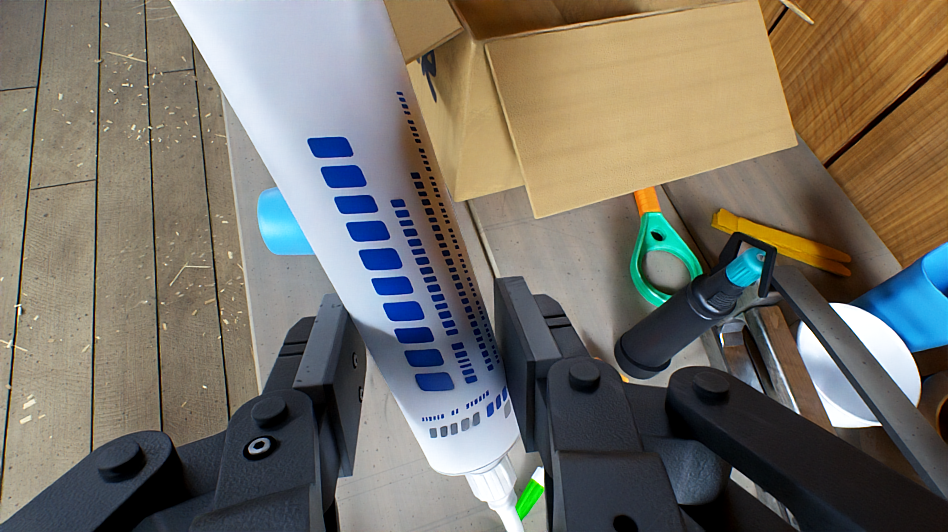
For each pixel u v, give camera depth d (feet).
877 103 1.515
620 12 1.534
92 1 5.441
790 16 1.718
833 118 1.656
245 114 0.289
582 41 0.968
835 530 0.181
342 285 0.318
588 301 1.294
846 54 1.569
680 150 1.020
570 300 1.289
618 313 1.288
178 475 0.220
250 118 0.289
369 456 1.051
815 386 1.039
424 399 0.334
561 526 0.176
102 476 0.205
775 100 1.097
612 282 1.330
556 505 0.198
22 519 0.187
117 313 3.864
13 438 3.378
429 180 0.315
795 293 0.975
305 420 0.232
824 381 1.244
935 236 1.447
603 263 1.356
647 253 1.390
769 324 1.061
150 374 3.682
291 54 0.278
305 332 0.335
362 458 1.047
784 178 1.597
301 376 0.268
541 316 0.317
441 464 0.356
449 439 0.343
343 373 0.295
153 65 5.113
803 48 1.700
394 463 1.050
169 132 4.739
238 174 1.345
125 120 4.741
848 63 1.570
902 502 0.180
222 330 3.907
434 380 0.328
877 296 1.183
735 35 1.074
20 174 4.334
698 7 1.077
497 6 1.814
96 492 0.198
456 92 1.095
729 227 1.438
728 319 1.171
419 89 1.384
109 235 4.164
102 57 5.077
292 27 0.277
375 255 0.304
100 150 4.547
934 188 1.422
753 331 1.082
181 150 4.658
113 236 4.164
